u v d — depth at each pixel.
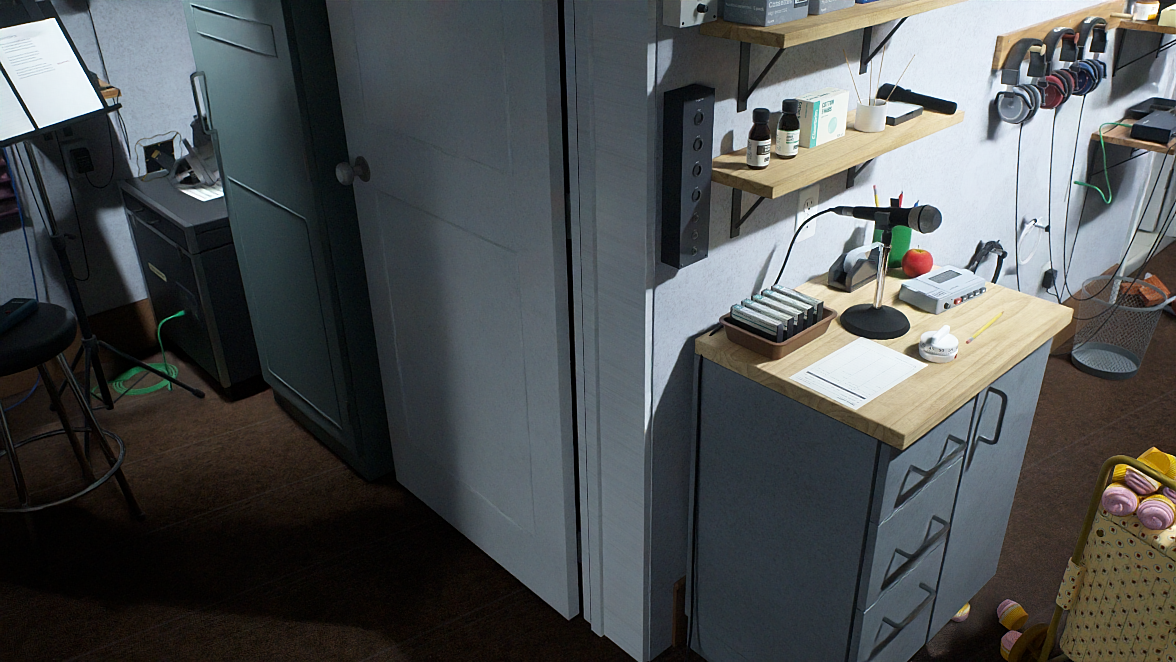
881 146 1.703
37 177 2.592
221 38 2.377
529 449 2.067
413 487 2.622
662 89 1.509
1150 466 1.733
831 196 1.967
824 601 1.757
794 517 1.740
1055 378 3.130
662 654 2.129
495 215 1.859
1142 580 1.760
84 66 2.664
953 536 1.898
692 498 1.949
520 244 1.829
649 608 2.038
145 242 3.159
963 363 1.676
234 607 2.287
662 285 1.681
